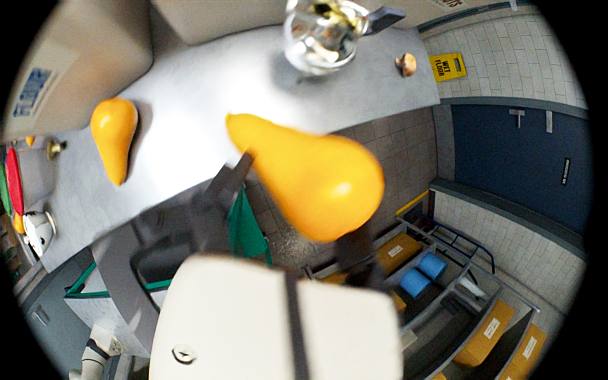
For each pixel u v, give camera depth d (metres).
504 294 0.509
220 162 0.206
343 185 0.076
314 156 0.082
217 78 0.174
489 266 0.857
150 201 0.189
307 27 0.105
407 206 1.616
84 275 0.333
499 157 0.777
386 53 0.219
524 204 0.552
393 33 0.209
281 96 0.203
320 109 0.221
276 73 0.192
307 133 0.096
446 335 0.643
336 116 0.230
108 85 0.097
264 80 0.191
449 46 0.687
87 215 0.149
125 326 0.254
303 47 0.116
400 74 0.237
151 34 0.118
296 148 0.087
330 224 0.082
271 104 0.203
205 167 0.202
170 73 0.152
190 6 0.075
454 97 0.928
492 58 0.393
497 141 0.754
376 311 0.056
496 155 0.807
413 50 0.229
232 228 0.486
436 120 1.391
